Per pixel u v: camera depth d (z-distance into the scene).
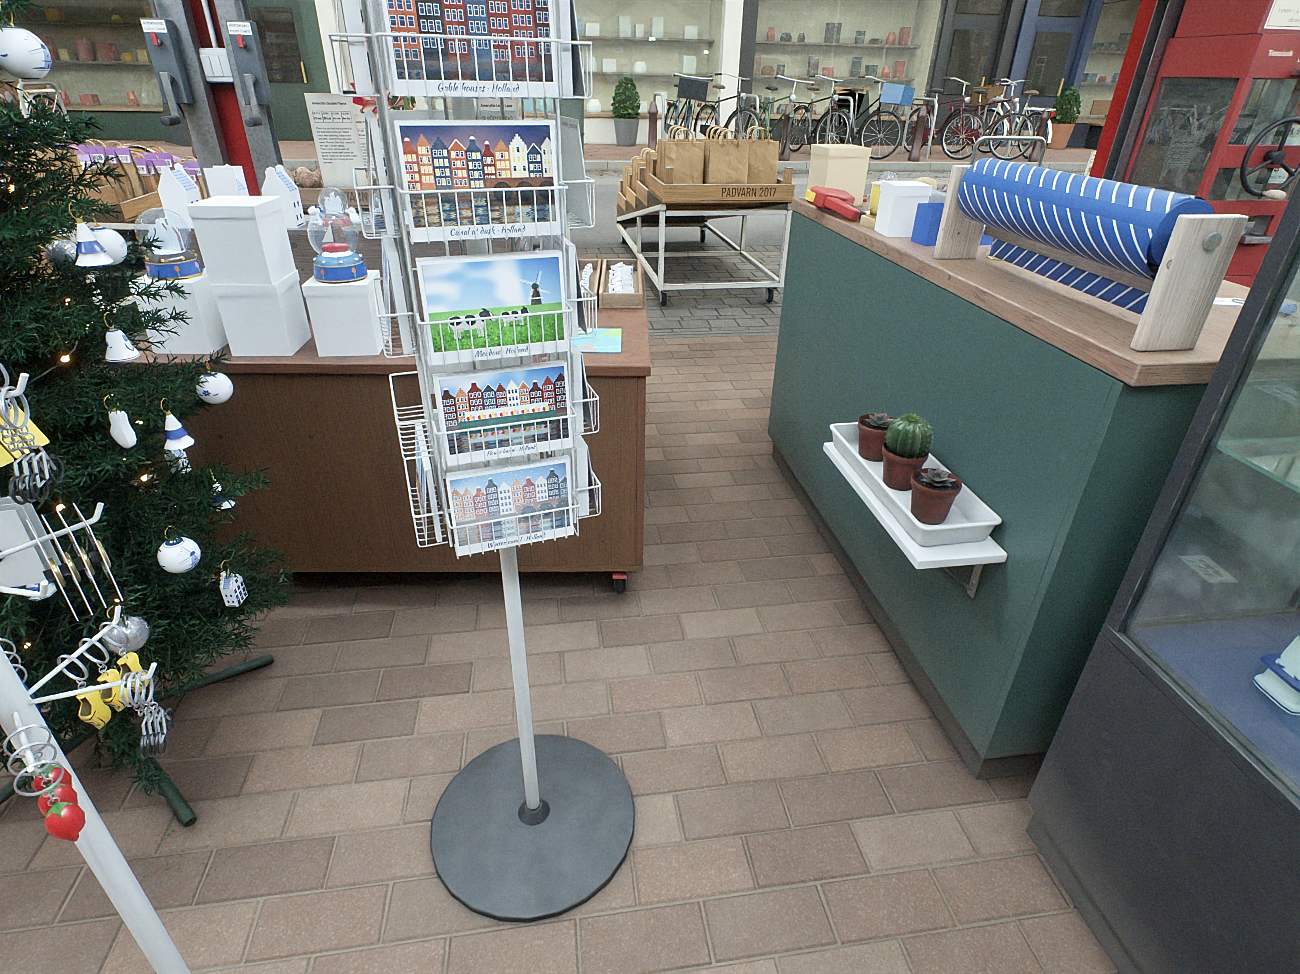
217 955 1.123
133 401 1.125
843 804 1.378
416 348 0.874
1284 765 0.871
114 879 0.659
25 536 0.564
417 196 0.676
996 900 1.222
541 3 0.644
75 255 1.189
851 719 1.562
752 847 1.297
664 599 1.905
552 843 1.276
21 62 0.893
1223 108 2.675
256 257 1.434
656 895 1.218
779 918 1.189
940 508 1.298
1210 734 0.929
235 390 1.538
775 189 3.973
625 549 1.775
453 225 0.696
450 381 0.782
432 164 0.670
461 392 0.791
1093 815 1.146
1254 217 2.585
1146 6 2.634
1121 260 1.021
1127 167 2.742
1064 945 1.160
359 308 1.499
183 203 1.622
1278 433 1.069
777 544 2.140
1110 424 1.013
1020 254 1.367
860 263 1.765
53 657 1.122
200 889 1.216
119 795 1.366
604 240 5.984
